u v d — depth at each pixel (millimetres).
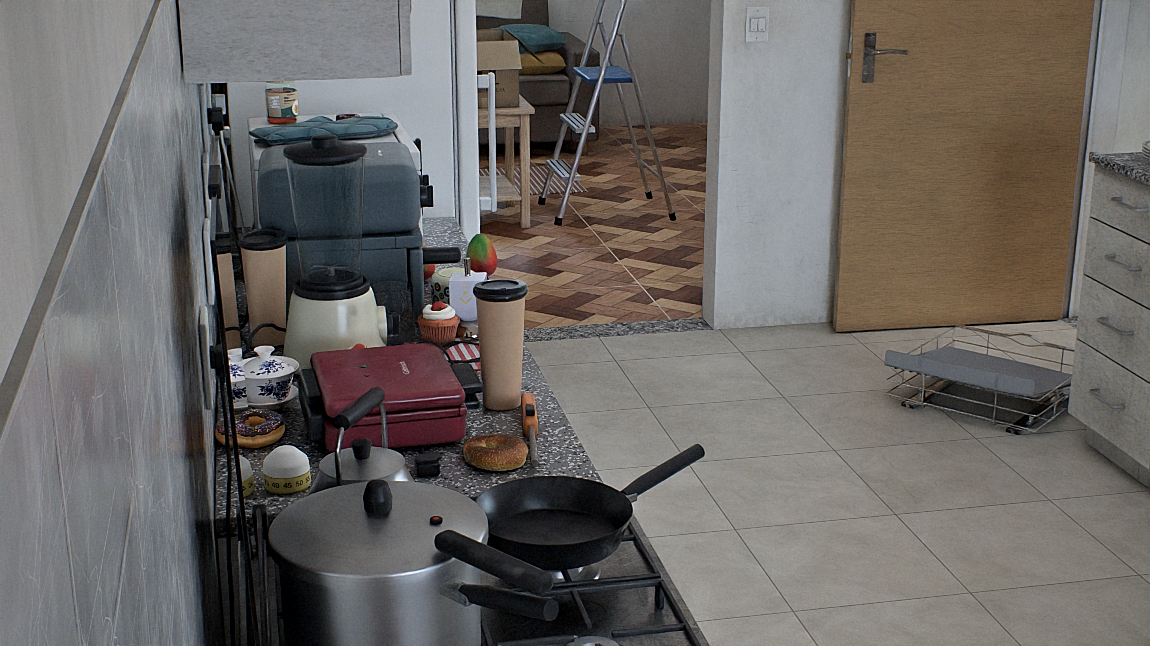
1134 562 3883
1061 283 5684
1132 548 3957
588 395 4999
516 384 2459
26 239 601
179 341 1536
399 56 2058
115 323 878
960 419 4802
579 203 7471
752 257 5584
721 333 5598
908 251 5538
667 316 5787
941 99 5379
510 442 2264
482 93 6816
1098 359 4394
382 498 1658
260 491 2171
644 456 4523
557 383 5104
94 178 817
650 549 2053
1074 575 3816
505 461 2226
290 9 2010
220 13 1993
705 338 5544
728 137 5423
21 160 602
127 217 1009
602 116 9288
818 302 5694
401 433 2289
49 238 668
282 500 2143
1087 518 4126
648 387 5069
